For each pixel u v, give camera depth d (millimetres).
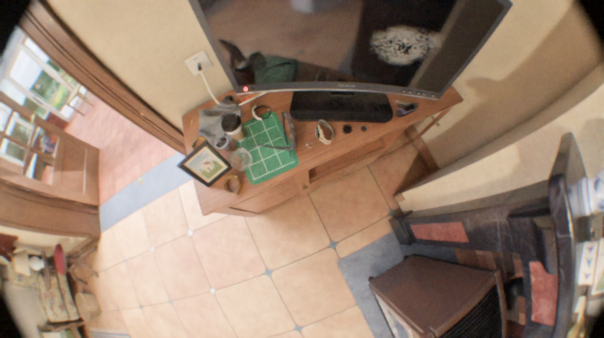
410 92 533
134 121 536
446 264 632
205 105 669
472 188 509
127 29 252
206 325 944
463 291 403
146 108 520
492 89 495
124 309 924
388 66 441
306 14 304
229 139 618
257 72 481
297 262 1072
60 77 926
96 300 892
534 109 328
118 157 1339
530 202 222
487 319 302
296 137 611
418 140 1180
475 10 190
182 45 415
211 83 622
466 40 282
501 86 443
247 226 1141
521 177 295
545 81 228
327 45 391
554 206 104
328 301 995
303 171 591
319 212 1151
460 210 511
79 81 241
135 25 260
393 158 1229
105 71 293
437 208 722
